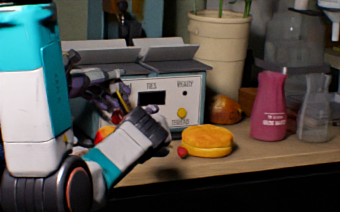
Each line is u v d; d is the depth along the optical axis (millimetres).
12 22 1083
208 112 2194
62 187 1127
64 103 1152
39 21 1093
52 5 1113
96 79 1823
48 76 1114
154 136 1443
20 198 1142
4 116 1130
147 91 2008
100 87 1907
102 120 1976
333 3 2224
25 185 1143
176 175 1859
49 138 1122
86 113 1998
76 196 1153
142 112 1458
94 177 1236
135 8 2177
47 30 1114
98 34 2169
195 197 2524
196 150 1921
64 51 1943
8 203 1150
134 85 1992
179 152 1900
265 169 1960
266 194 2802
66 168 1139
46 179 1134
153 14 2203
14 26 1088
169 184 1898
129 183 1812
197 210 2526
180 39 2168
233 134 2119
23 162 1138
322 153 2023
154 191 1885
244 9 2373
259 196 2792
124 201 2575
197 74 2060
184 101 2060
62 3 2352
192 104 2072
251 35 2635
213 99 2206
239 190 2751
